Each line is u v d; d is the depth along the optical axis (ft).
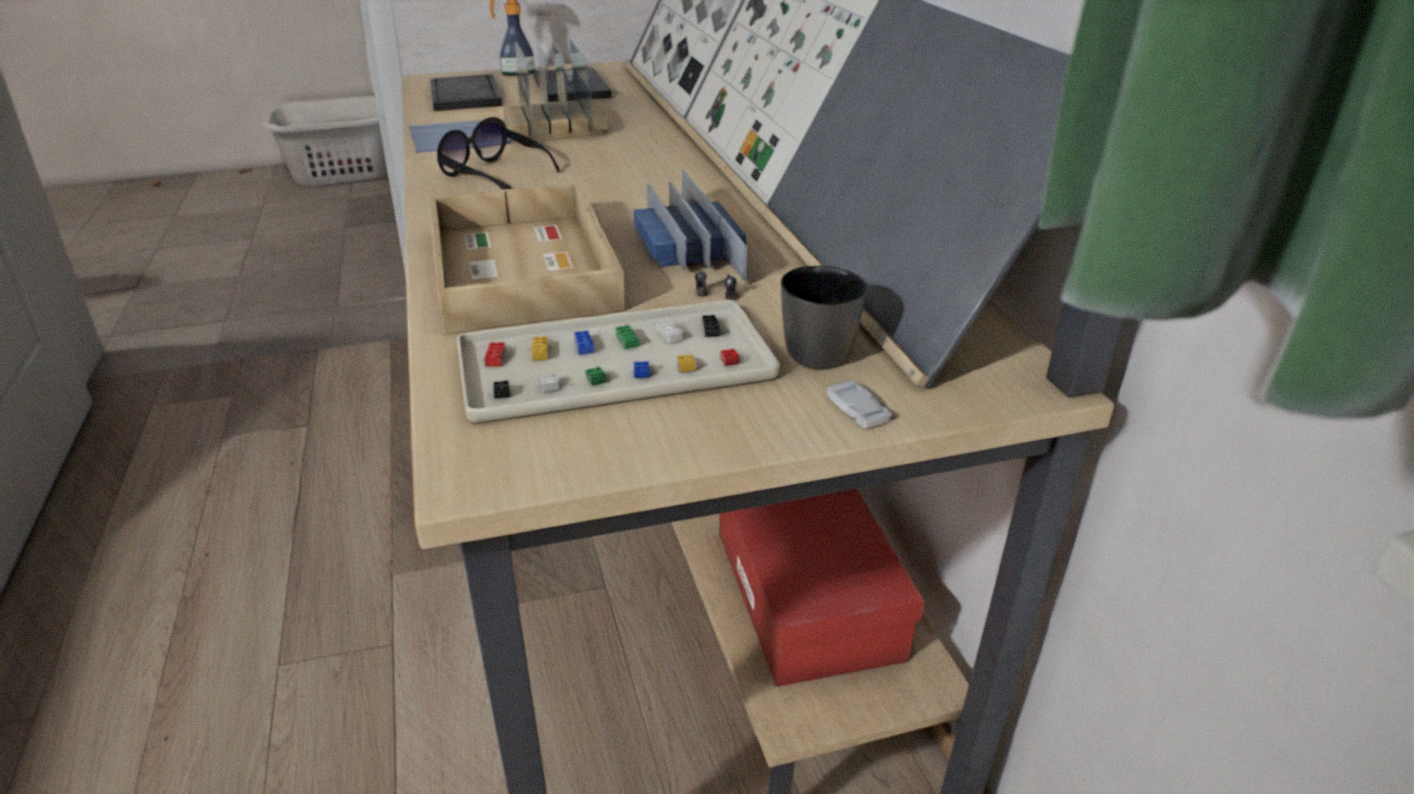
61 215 10.601
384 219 10.454
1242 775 2.667
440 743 4.587
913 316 3.024
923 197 3.149
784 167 4.063
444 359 3.035
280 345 7.996
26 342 6.248
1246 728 2.631
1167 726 2.971
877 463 2.683
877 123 3.520
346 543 5.839
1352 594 2.227
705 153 4.869
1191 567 2.772
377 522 6.016
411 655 5.069
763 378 2.917
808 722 3.872
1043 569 3.292
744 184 4.291
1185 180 1.450
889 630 4.000
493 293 3.150
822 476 2.648
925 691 4.012
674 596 5.481
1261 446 2.449
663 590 5.523
